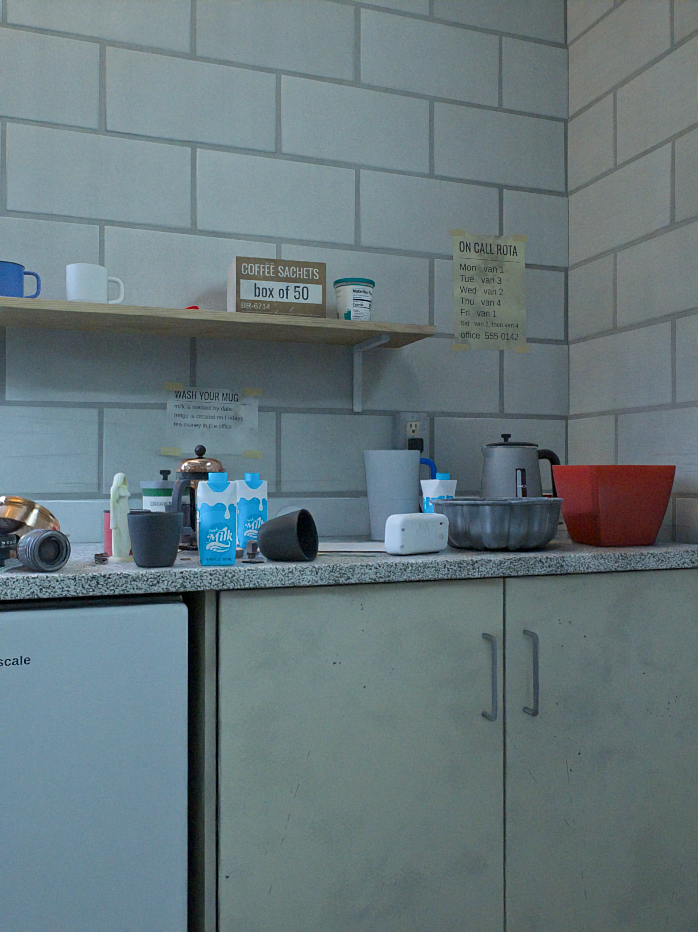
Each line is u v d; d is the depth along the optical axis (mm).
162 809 1274
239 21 1928
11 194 1757
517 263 2171
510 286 2164
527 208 2186
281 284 1779
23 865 1206
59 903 1223
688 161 1803
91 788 1239
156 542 1295
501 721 1488
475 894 1467
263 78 1945
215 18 1909
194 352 1887
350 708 1391
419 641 1435
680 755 1623
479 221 2137
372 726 1404
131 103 1842
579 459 2172
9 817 1201
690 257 1797
